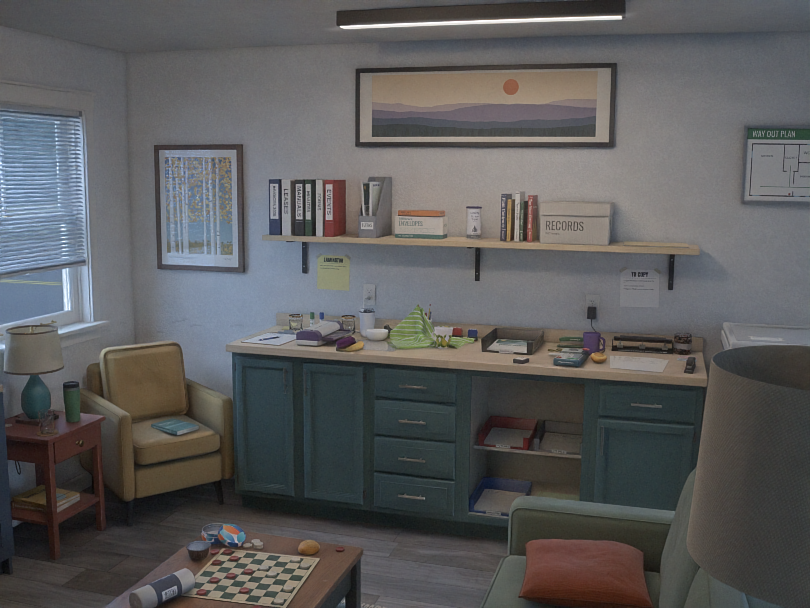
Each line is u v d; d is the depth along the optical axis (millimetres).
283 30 4188
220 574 2809
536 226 4401
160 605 2602
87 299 4789
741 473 985
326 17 3832
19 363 3912
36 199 4352
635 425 3848
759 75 4045
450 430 4103
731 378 1005
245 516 4464
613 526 2974
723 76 4091
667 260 4285
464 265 4583
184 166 4949
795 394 932
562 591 2605
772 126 4036
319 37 4401
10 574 3751
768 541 958
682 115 4169
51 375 4511
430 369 4108
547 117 4335
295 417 4346
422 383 4107
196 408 4717
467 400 4077
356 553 2991
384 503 4253
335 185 4459
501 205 4297
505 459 4659
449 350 4259
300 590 2715
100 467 4202
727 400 1010
